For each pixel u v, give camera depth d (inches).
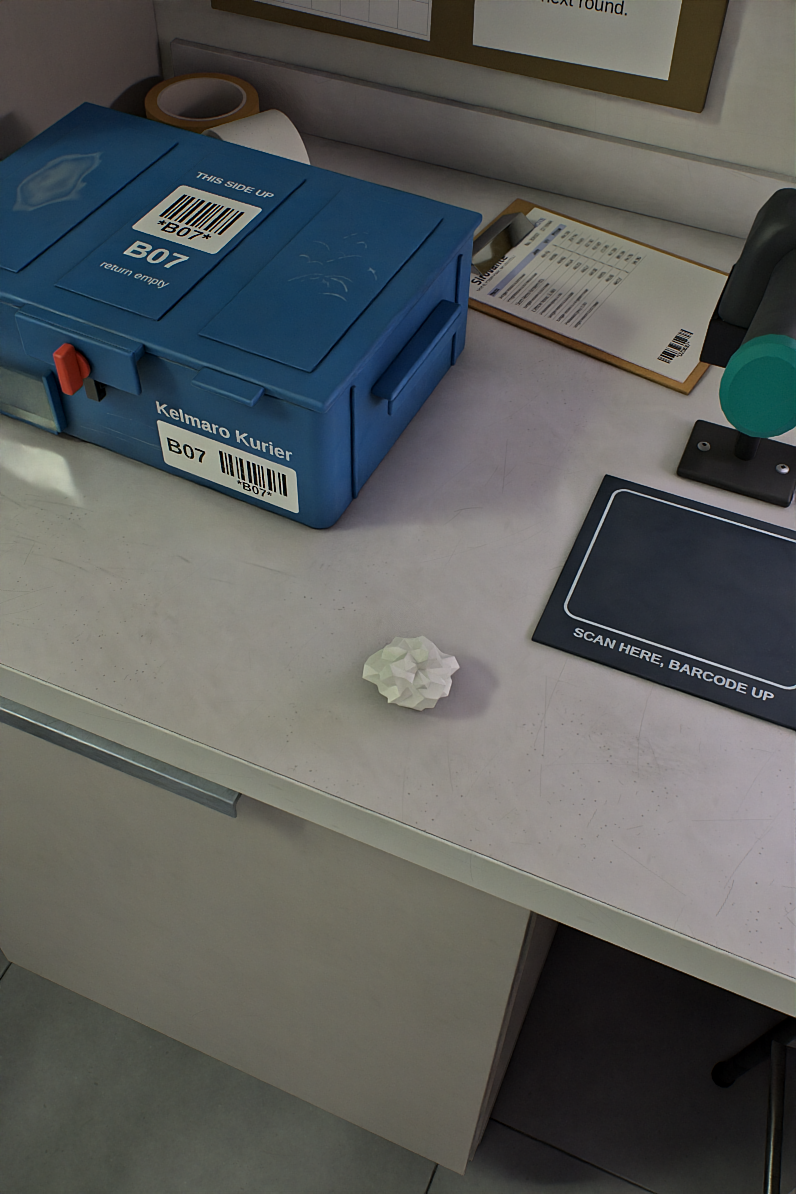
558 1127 53.73
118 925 43.14
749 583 28.83
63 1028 56.25
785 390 17.46
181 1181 51.89
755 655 27.35
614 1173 52.50
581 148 39.19
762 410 17.80
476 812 24.60
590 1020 57.00
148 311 28.25
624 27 35.74
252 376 26.79
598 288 36.81
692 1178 52.41
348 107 41.71
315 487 28.55
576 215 39.93
